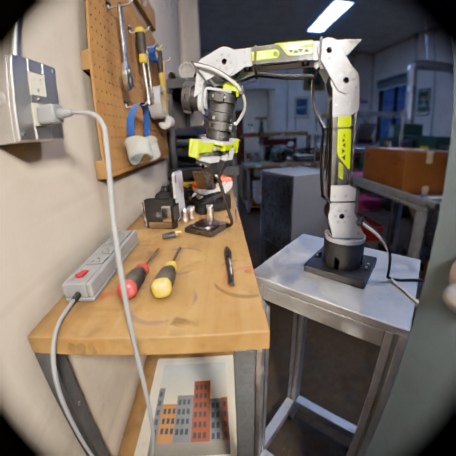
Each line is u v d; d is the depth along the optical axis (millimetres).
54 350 310
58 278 412
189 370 797
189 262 525
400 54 4589
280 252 706
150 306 390
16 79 263
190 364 819
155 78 1058
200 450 564
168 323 351
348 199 533
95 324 351
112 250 512
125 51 584
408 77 3386
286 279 573
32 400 311
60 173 430
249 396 368
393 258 637
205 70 501
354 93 467
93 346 329
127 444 575
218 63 492
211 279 458
